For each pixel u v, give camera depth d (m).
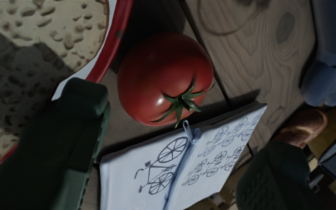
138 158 0.238
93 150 0.076
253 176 0.108
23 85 0.078
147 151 0.241
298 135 0.417
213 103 0.266
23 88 0.079
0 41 0.066
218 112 0.285
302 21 0.254
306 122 0.411
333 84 0.328
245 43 0.228
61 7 0.069
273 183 0.094
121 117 0.206
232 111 0.289
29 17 0.066
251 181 0.108
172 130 0.259
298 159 0.099
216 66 0.228
